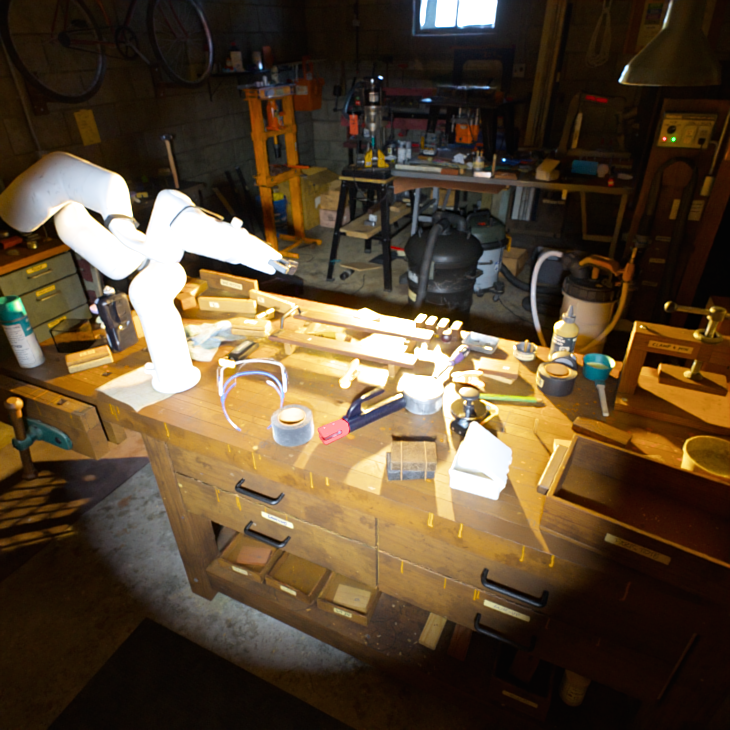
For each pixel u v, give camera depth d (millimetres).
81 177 1013
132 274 3771
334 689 1579
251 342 1562
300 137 5683
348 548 1292
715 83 868
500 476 1014
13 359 1542
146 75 3787
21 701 1565
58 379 1446
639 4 4134
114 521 2151
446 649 1508
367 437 1209
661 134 2795
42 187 997
